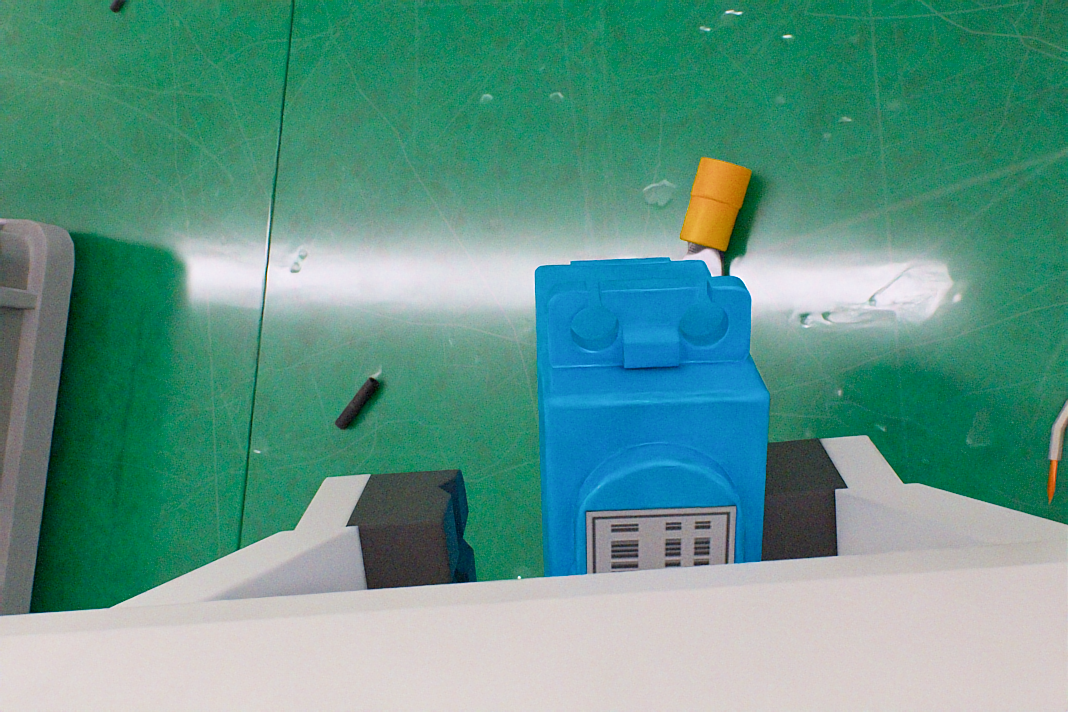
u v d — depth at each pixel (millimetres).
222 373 244
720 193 181
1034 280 164
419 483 120
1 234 255
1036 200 164
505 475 206
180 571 246
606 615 69
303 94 239
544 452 108
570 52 207
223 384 244
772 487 110
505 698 61
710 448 104
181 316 252
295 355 234
